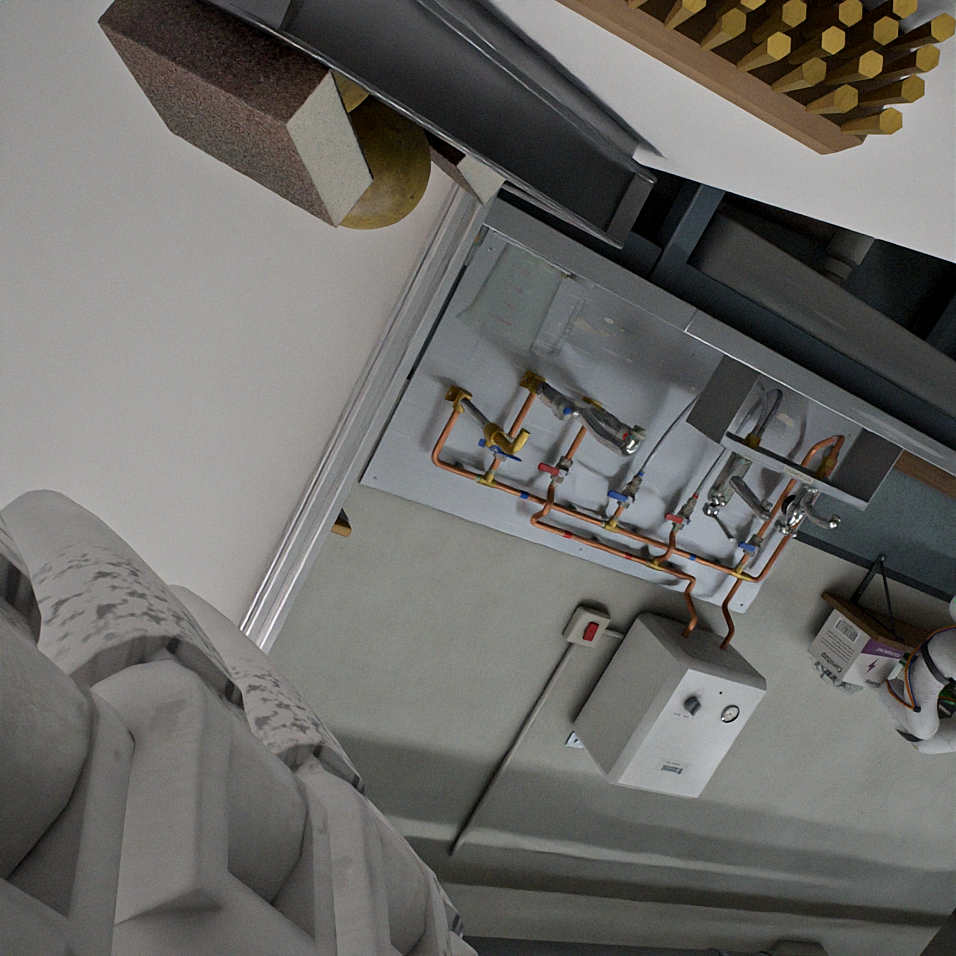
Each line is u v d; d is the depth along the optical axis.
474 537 2.050
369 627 2.048
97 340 0.781
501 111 0.462
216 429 0.849
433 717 2.223
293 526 0.905
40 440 0.797
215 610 0.095
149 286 0.778
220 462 0.863
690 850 2.807
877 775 3.002
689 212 1.251
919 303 2.234
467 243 0.830
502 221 1.129
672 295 1.259
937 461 1.586
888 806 3.102
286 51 0.367
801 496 2.091
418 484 1.932
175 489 0.859
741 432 2.189
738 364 1.888
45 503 0.078
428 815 2.351
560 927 2.734
